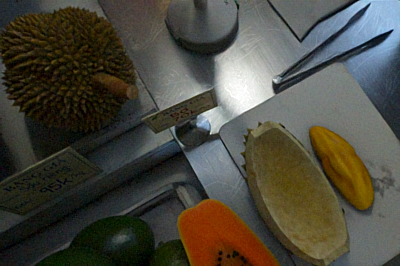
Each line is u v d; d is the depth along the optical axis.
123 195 0.584
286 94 0.553
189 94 0.560
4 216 0.489
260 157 0.454
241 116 0.539
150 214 0.573
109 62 0.411
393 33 0.614
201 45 0.559
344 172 0.495
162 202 0.576
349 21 0.604
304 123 0.542
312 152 0.530
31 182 0.444
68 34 0.389
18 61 0.400
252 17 0.606
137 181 0.592
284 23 0.606
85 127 0.441
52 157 0.429
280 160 0.474
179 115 0.467
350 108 0.554
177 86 0.563
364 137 0.542
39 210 0.494
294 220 0.470
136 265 0.476
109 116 0.454
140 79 0.557
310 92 0.557
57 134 0.525
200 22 0.553
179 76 0.568
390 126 0.567
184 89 0.562
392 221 0.510
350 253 0.494
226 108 0.558
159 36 0.585
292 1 0.608
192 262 0.440
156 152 0.547
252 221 0.513
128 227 0.483
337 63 0.574
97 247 0.461
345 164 0.498
